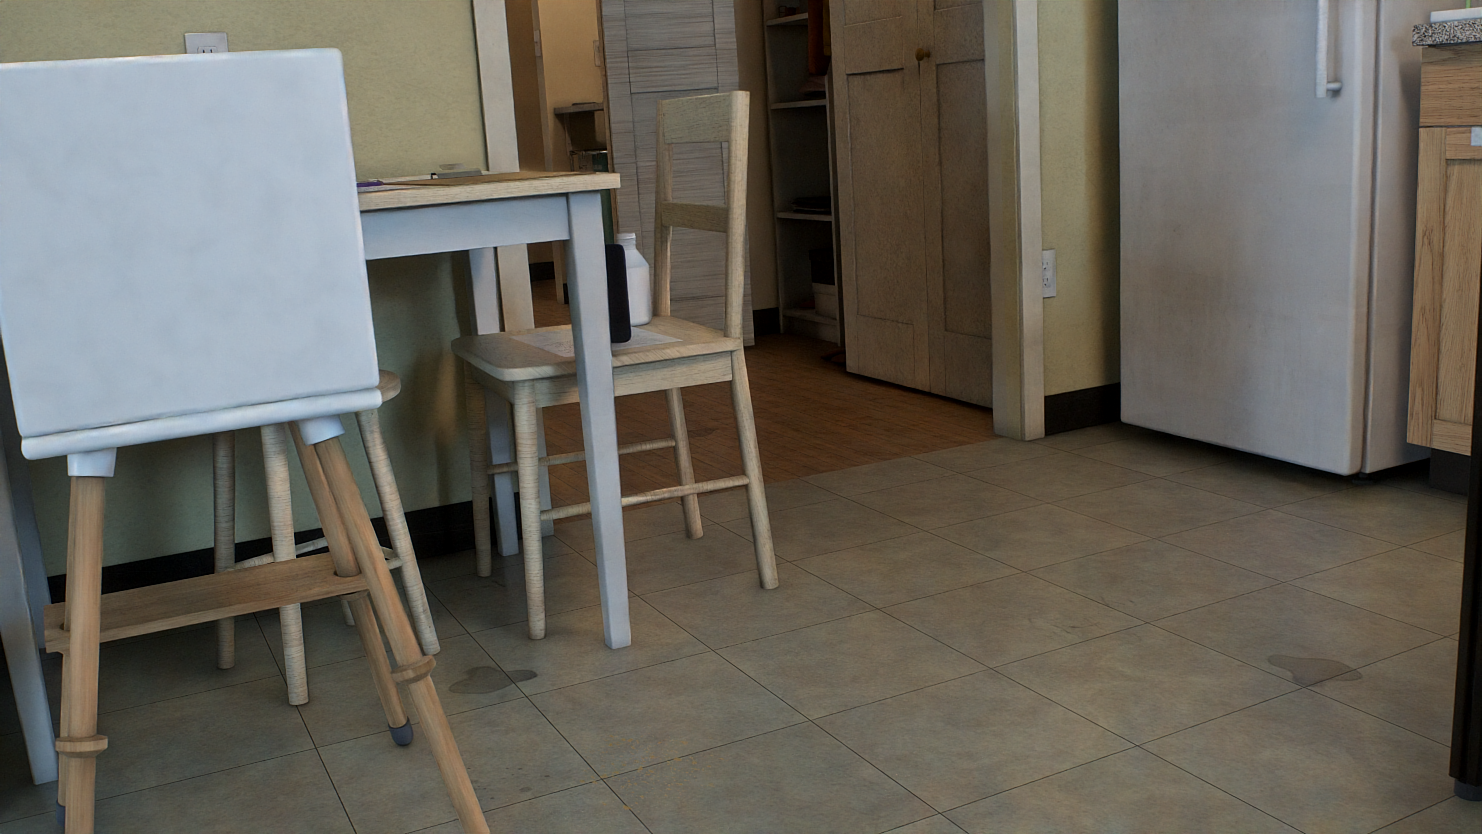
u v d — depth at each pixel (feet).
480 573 8.284
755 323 16.818
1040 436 10.834
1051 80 10.360
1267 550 7.846
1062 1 10.285
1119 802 5.138
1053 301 10.724
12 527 5.603
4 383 7.178
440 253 8.450
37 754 5.804
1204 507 8.746
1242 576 7.453
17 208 3.934
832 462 10.498
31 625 5.711
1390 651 6.324
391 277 8.336
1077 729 5.767
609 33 14.780
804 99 15.955
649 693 6.427
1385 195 8.470
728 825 5.166
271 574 5.553
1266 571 7.504
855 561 8.141
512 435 8.865
